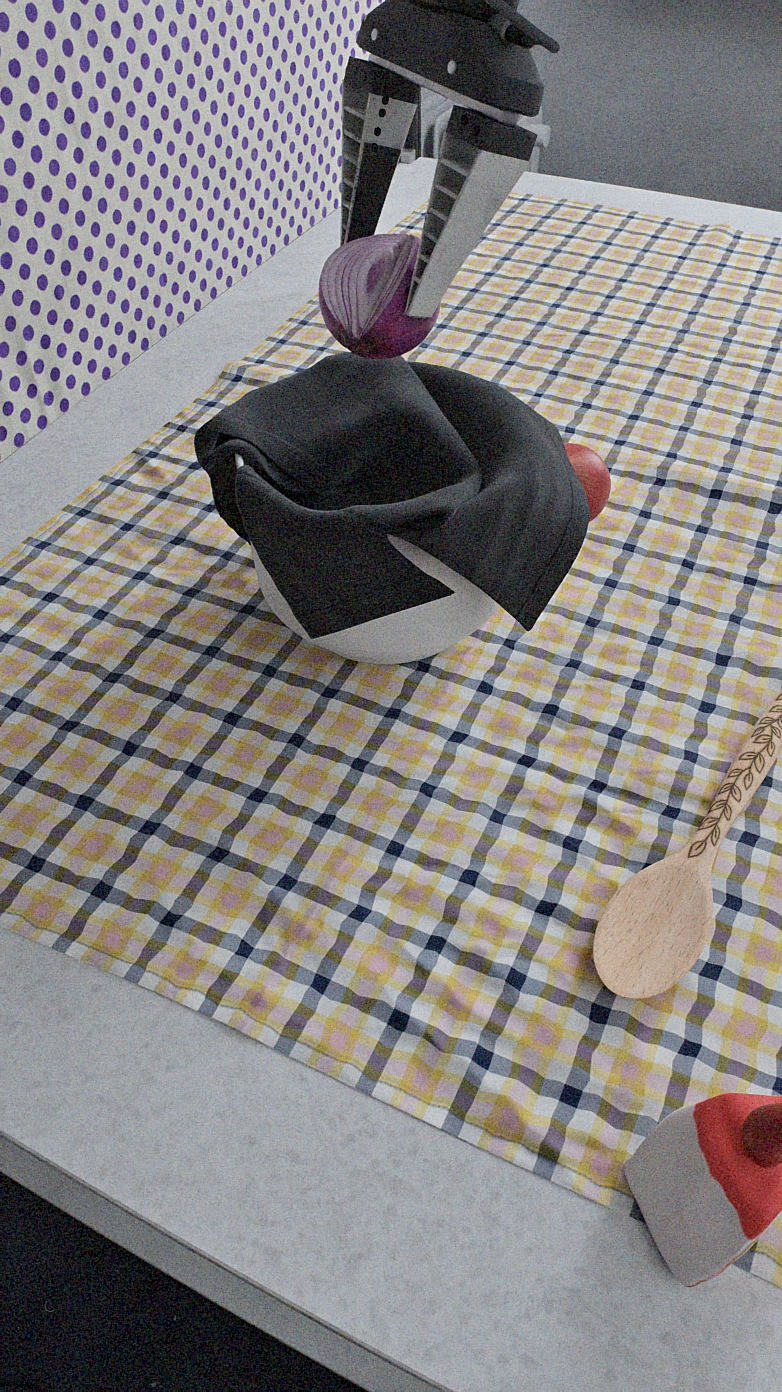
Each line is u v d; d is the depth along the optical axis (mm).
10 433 897
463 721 659
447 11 416
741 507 814
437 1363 406
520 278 1139
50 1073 499
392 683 686
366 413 645
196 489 855
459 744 646
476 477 616
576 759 634
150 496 850
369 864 583
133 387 985
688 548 781
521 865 580
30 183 816
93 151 870
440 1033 509
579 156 2429
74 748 652
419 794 618
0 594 764
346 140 511
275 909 563
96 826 607
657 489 837
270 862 586
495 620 727
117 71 862
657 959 526
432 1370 404
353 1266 433
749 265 1158
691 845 571
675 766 628
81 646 720
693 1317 414
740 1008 513
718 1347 406
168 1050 507
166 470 877
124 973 537
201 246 1067
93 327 952
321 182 1253
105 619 740
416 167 1422
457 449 634
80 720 669
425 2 427
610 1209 447
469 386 664
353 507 558
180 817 610
